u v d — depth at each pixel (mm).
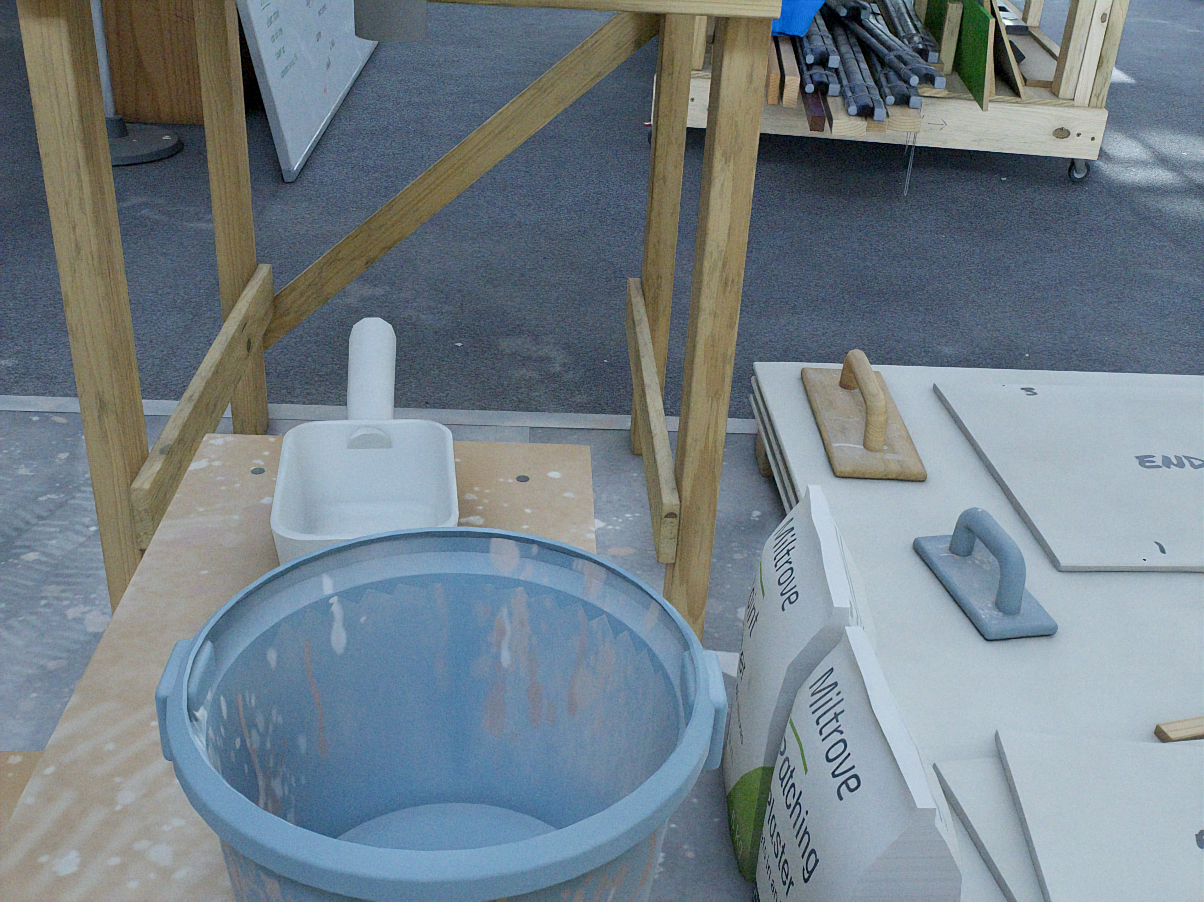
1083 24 3020
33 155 2950
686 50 1549
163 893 454
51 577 1476
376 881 317
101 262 1102
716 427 1198
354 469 672
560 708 467
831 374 1795
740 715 1140
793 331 2259
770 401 1745
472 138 1655
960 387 1788
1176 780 1075
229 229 1635
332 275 1737
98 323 1126
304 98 3095
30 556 1511
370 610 453
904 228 2817
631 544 1606
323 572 444
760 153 3310
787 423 1687
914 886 828
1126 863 988
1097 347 2269
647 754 428
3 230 2498
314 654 444
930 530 1463
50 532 1559
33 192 2713
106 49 2921
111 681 554
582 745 465
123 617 595
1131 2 6117
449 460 631
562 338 2176
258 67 2744
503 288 2367
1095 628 1308
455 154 1664
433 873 317
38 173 2832
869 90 2804
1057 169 3328
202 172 2904
